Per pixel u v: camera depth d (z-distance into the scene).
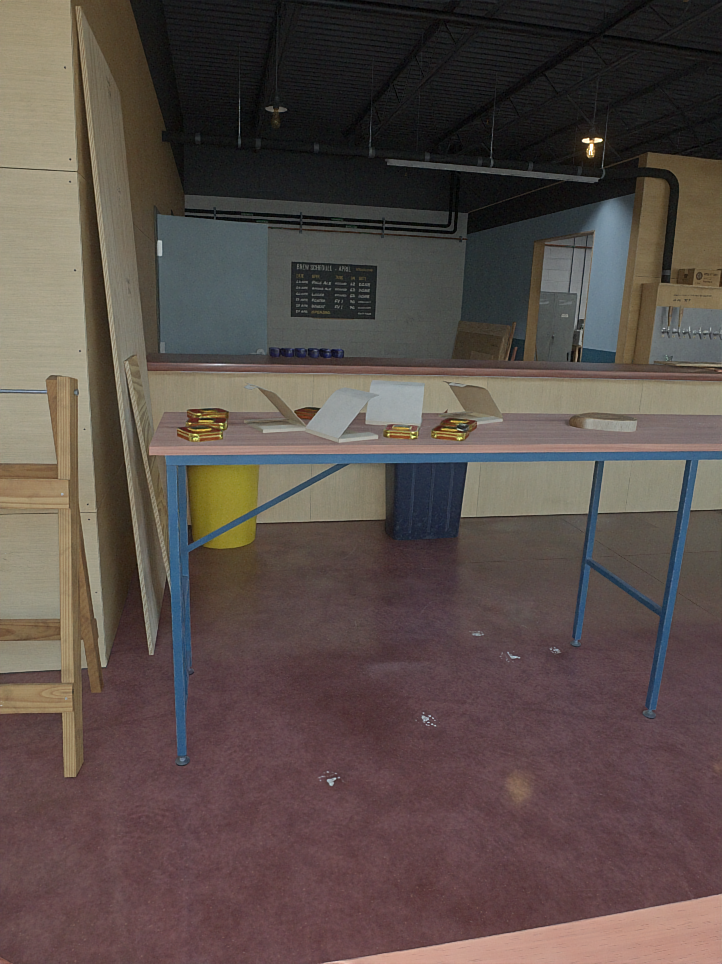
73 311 2.388
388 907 1.693
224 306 5.749
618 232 7.412
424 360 5.002
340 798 2.072
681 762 2.288
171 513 1.977
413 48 7.166
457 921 1.658
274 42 7.007
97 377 2.652
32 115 2.209
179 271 5.483
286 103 9.431
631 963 0.430
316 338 11.847
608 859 1.865
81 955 1.526
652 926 0.458
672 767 2.261
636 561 4.165
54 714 2.426
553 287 12.475
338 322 11.853
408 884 1.764
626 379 4.809
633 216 7.116
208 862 1.810
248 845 1.874
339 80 8.384
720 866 1.846
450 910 1.689
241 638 3.039
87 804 1.999
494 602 3.512
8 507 2.007
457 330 12.207
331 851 1.865
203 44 7.325
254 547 4.166
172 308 5.523
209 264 5.598
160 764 2.190
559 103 8.876
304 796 2.074
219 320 5.755
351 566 3.924
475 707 2.577
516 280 9.970
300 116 10.065
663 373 4.818
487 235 10.994
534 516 5.005
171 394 4.281
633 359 7.365
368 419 2.375
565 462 4.962
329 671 2.794
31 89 2.189
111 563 2.935
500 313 10.554
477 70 7.821
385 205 11.511
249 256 5.762
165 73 6.617
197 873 1.772
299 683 2.697
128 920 1.623
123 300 2.813
